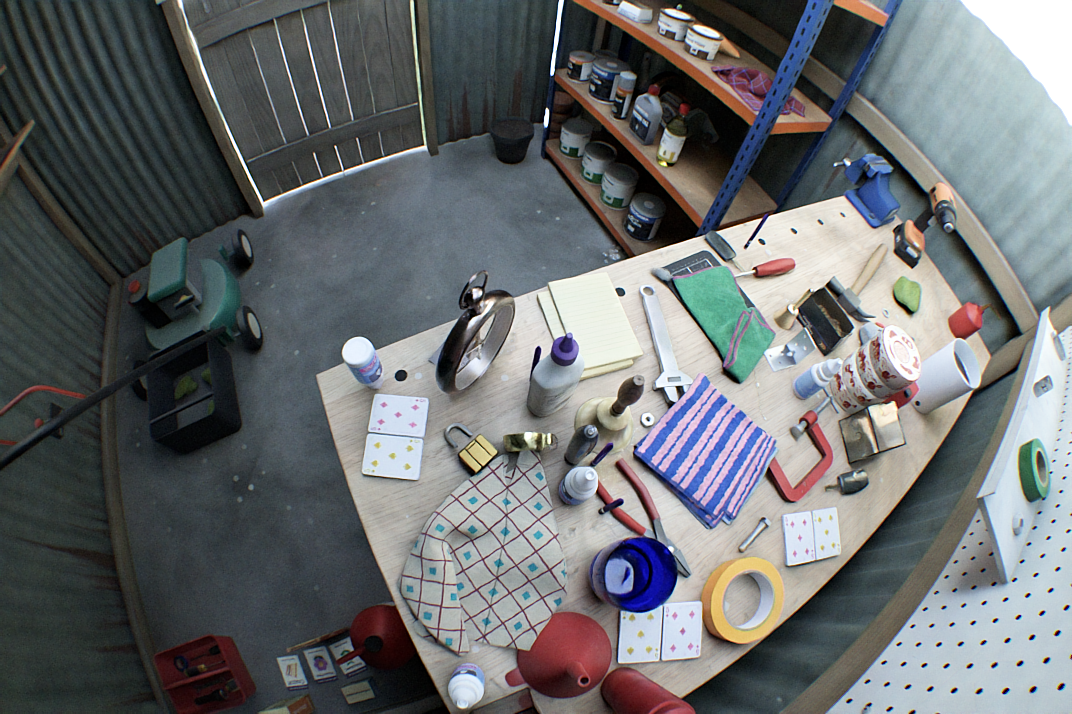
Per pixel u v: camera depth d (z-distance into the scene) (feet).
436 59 5.418
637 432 1.892
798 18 3.005
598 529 1.695
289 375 4.912
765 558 1.657
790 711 0.987
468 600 1.507
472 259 5.849
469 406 1.892
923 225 2.455
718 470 1.775
